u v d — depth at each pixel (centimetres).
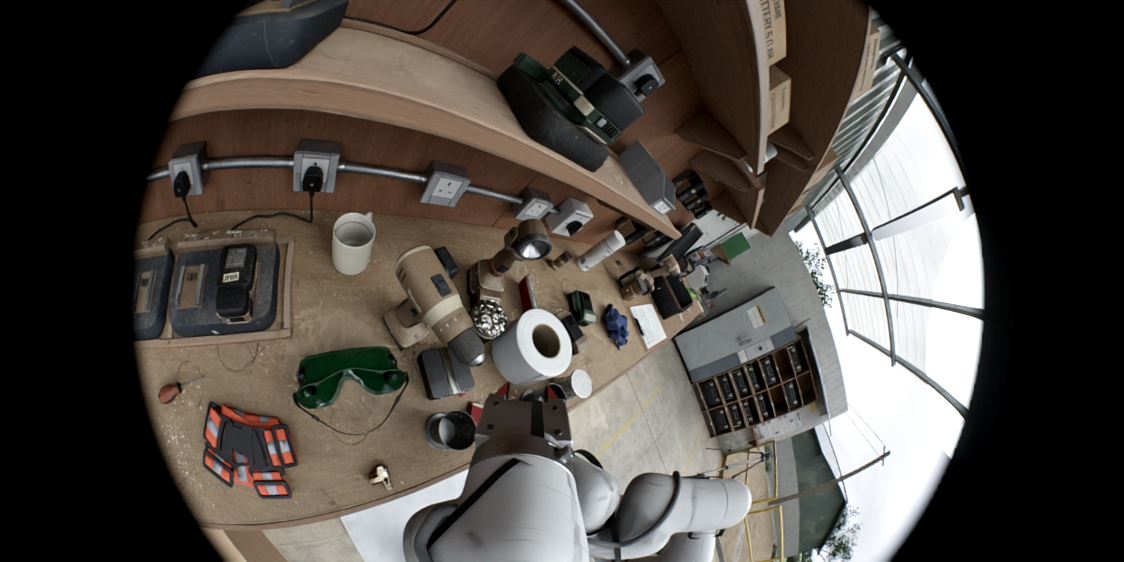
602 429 190.6
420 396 39.6
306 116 20.1
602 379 77.5
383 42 14.0
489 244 70.8
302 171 24.6
